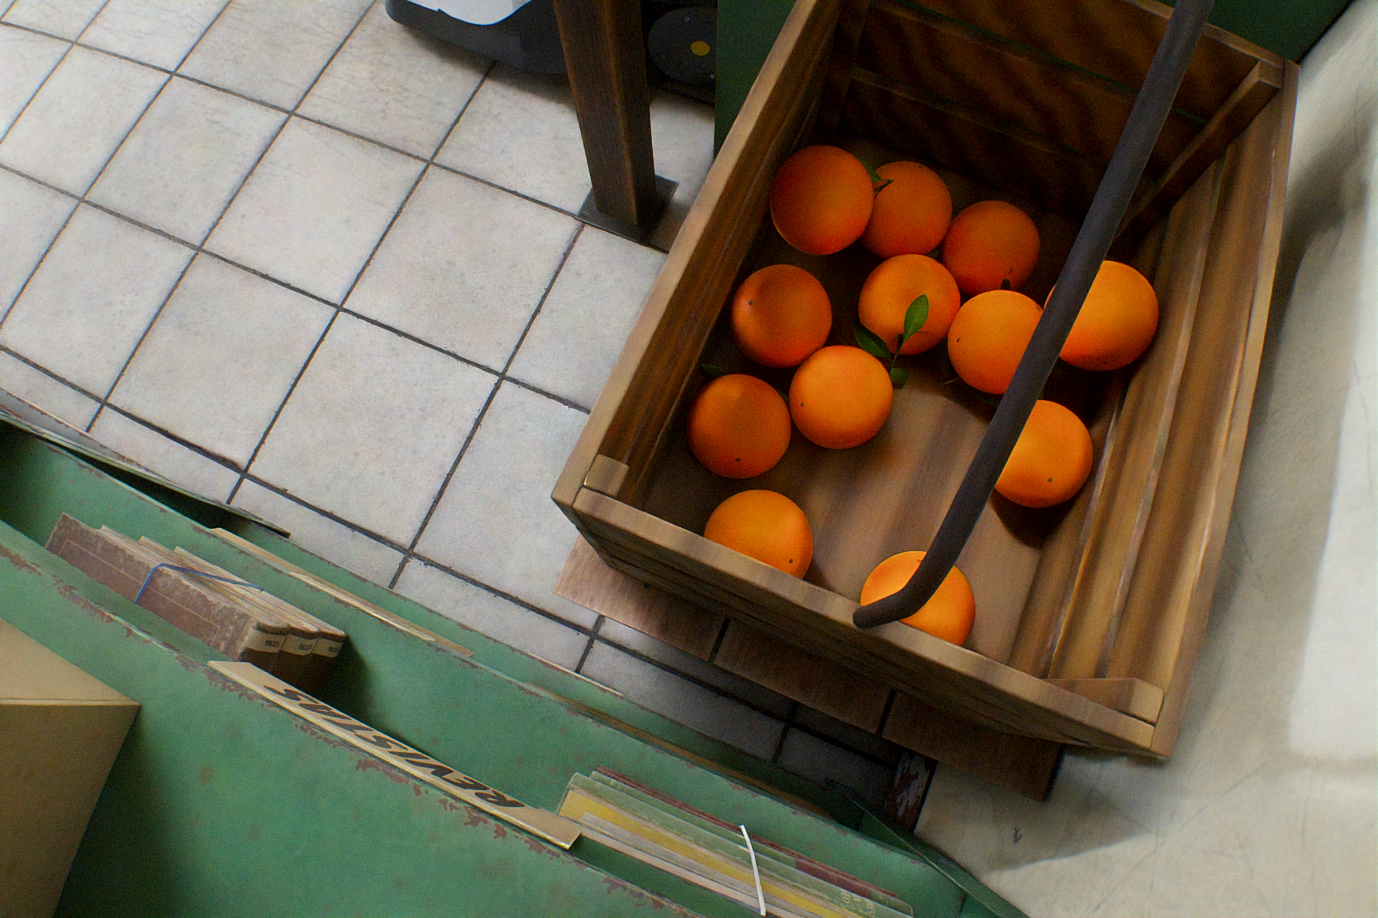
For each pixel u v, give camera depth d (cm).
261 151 123.0
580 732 55.8
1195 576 38.0
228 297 115.5
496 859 20.8
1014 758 58.8
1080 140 61.2
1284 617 40.2
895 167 61.7
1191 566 38.6
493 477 108.6
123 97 126.3
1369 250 43.7
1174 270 55.6
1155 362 53.1
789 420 58.6
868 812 74.5
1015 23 53.9
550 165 122.9
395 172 122.1
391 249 118.2
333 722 22.6
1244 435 40.0
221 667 22.4
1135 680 36.5
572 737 55.7
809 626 44.8
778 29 83.7
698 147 124.4
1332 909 28.6
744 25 85.1
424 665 56.8
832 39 59.4
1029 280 68.5
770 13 82.0
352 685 56.3
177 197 120.5
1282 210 44.2
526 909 20.5
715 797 54.8
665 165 123.3
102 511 59.3
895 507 62.5
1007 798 65.5
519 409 111.5
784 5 80.3
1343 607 35.9
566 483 38.5
